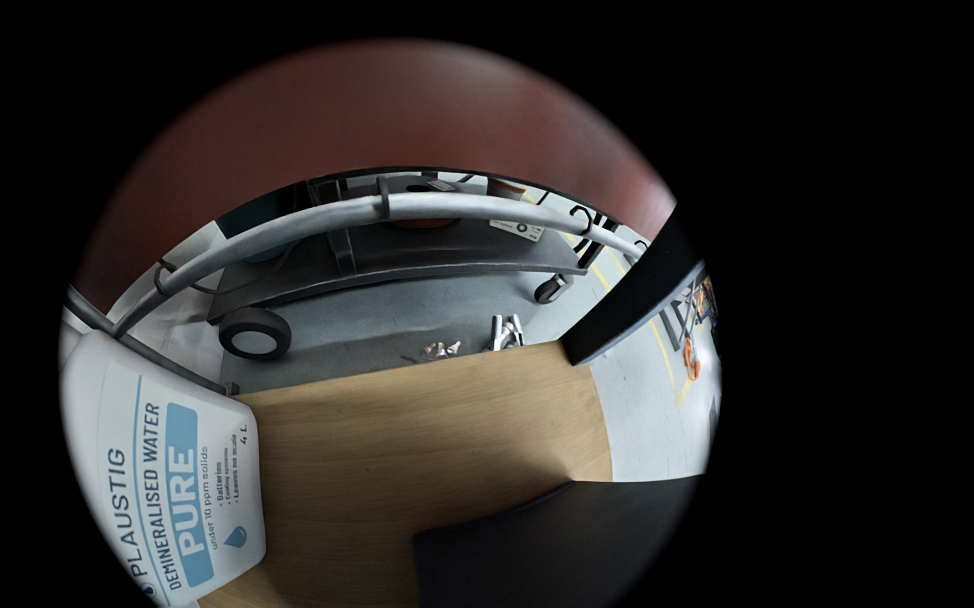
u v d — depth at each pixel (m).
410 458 0.163
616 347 0.391
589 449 0.150
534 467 0.152
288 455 0.166
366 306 0.447
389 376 0.189
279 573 0.121
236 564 0.084
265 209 0.246
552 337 0.407
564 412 0.167
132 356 0.055
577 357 0.173
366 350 0.410
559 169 0.071
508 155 0.071
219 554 0.073
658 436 0.271
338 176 0.160
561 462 0.150
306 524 0.143
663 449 0.248
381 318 0.434
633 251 0.116
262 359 0.399
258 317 0.293
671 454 0.227
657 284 0.057
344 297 0.459
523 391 0.178
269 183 0.079
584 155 0.050
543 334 0.411
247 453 0.145
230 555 0.083
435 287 0.461
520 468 0.153
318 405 0.181
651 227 0.073
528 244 0.346
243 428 0.148
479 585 0.056
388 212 0.105
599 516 0.062
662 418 0.288
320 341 0.421
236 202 0.080
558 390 0.176
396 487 0.155
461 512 0.144
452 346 0.392
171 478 0.064
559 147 0.054
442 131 0.063
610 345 0.134
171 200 0.051
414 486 0.155
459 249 0.332
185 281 0.105
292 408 0.181
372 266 0.319
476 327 0.420
